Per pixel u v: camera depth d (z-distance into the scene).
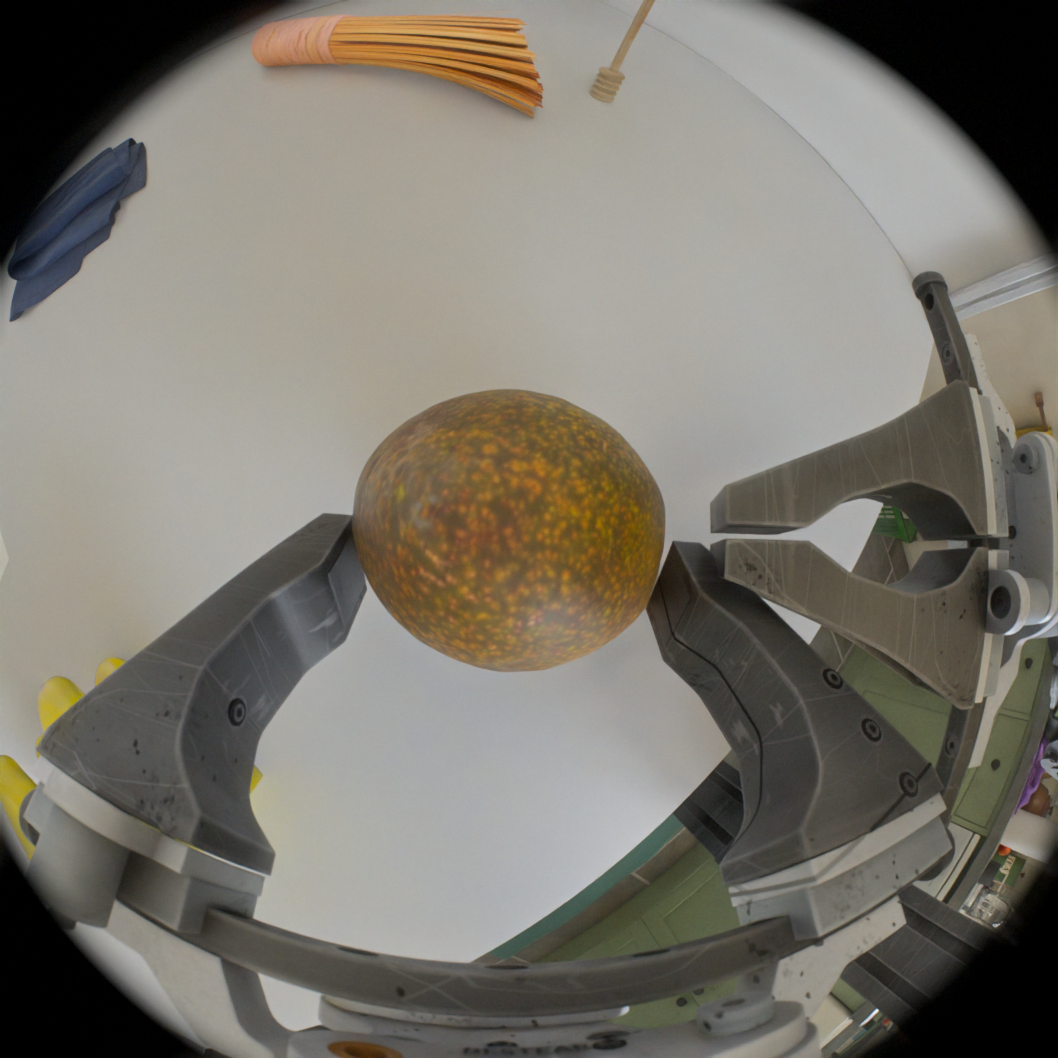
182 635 0.051
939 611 0.057
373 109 0.119
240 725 0.056
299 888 0.116
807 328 0.182
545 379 0.143
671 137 0.165
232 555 0.116
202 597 0.113
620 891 1.032
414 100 0.124
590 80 0.152
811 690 0.058
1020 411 0.556
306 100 0.107
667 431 0.155
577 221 0.146
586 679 0.146
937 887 0.352
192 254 0.103
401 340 0.130
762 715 0.065
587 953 0.875
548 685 0.143
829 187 0.216
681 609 0.087
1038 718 0.382
